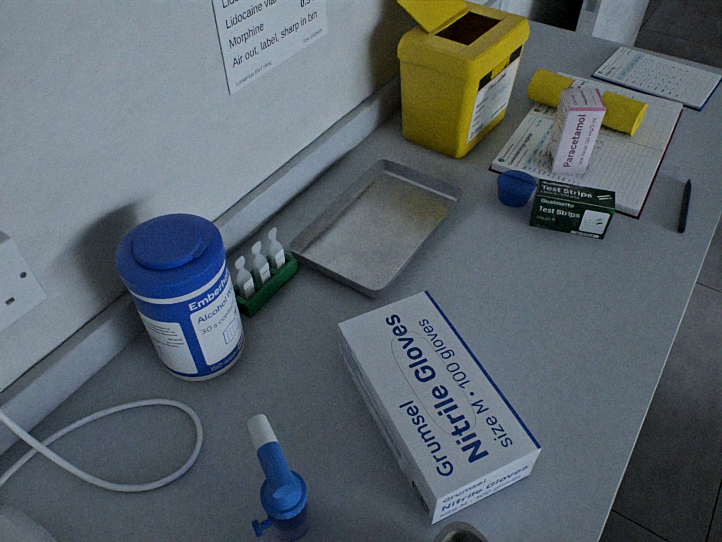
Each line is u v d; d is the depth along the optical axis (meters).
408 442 0.586
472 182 0.976
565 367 0.726
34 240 0.598
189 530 0.595
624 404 0.690
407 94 0.989
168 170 0.716
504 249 0.868
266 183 0.882
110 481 0.630
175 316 0.620
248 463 0.643
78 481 0.631
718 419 1.668
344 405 0.692
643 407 0.687
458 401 0.617
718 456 1.592
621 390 0.703
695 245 0.871
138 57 0.615
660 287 0.815
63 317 0.671
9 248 0.542
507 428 0.596
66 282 0.654
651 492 1.526
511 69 1.005
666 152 1.030
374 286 0.818
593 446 0.654
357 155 1.030
